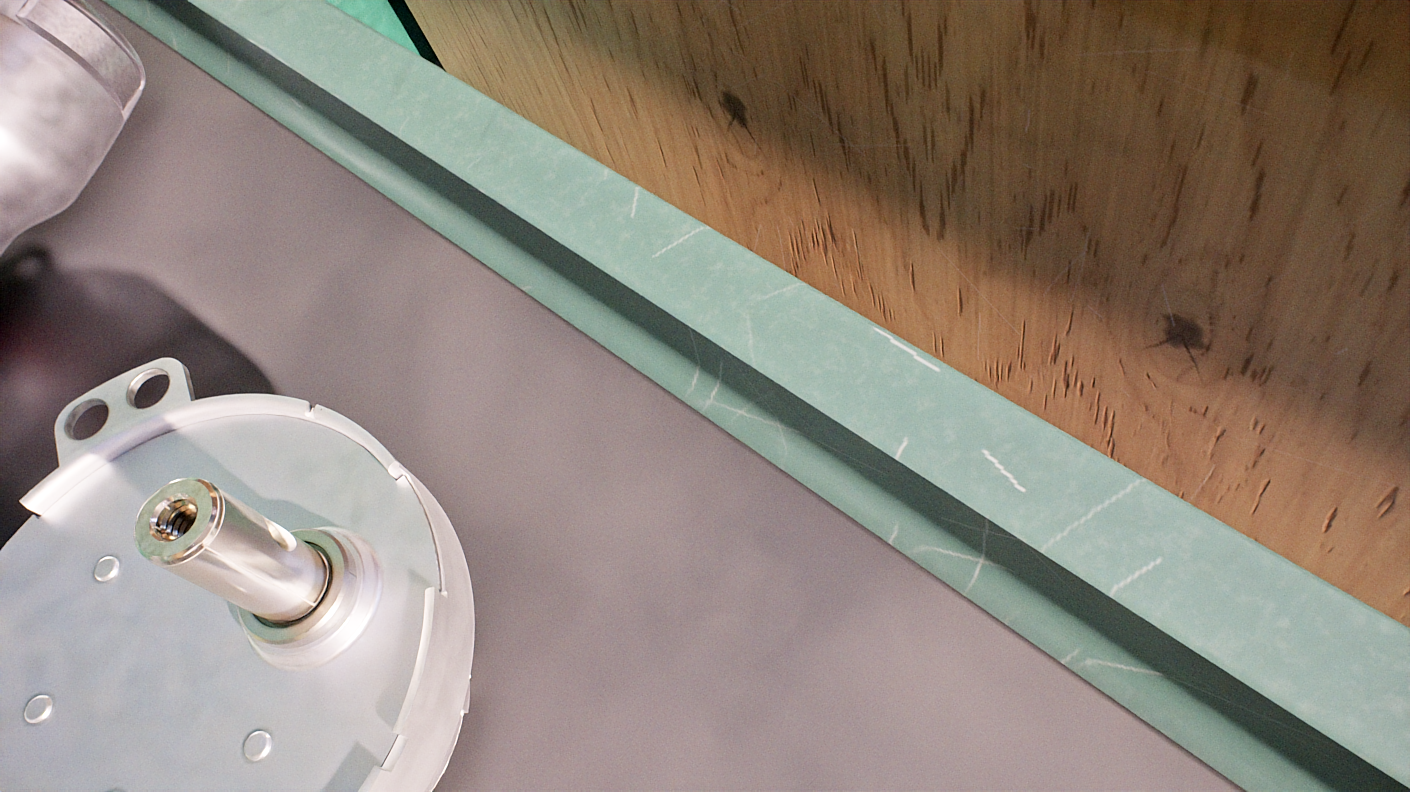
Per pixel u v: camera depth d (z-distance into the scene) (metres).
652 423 0.136
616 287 0.134
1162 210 0.162
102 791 0.095
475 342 0.148
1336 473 0.185
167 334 0.161
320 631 0.094
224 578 0.085
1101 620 0.108
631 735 0.119
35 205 0.166
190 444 0.111
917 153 0.194
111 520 0.108
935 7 0.161
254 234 0.167
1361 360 0.159
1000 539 0.109
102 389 0.114
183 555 0.081
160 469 0.110
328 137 0.175
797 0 0.183
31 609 0.105
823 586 0.122
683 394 0.139
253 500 0.106
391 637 0.096
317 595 0.094
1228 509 0.219
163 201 0.174
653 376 0.142
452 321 0.151
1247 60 0.132
